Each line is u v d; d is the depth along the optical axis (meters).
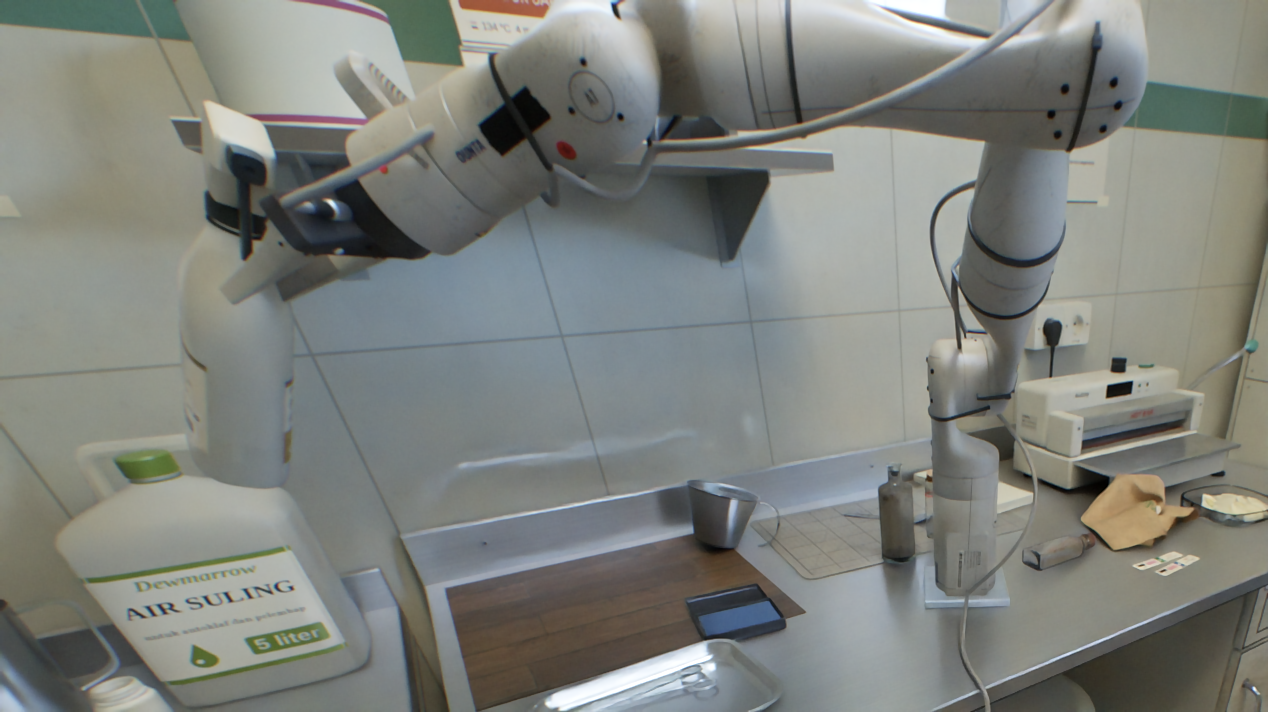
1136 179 1.505
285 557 0.807
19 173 0.715
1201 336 1.851
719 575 1.093
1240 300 1.875
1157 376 1.512
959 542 0.966
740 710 0.763
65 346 0.782
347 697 0.854
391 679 0.887
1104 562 1.141
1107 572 1.109
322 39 0.662
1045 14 0.435
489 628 0.952
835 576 1.096
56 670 0.792
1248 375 1.948
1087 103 0.464
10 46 0.680
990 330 0.735
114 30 0.708
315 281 0.526
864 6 0.430
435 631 0.950
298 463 0.938
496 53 0.415
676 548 1.182
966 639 0.932
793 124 0.467
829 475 1.375
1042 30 0.434
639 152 0.812
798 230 1.164
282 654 0.845
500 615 0.983
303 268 0.522
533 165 0.453
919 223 1.276
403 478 1.011
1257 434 1.985
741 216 1.034
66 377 0.792
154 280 0.797
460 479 1.051
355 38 0.680
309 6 0.649
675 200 1.047
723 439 1.250
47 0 0.680
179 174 0.773
